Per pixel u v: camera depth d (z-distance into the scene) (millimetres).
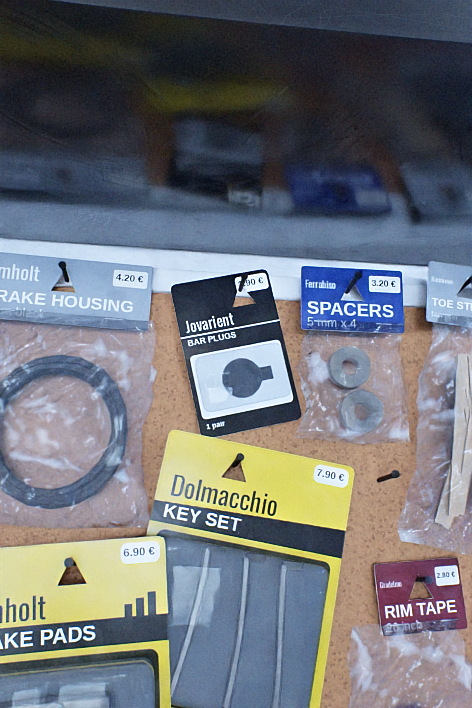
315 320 490
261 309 502
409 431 502
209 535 450
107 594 419
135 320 480
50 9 271
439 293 498
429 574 470
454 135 354
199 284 500
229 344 493
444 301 497
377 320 497
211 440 463
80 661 409
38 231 493
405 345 516
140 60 300
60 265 466
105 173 403
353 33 280
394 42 285
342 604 470
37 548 420
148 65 303
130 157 384
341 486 467
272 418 486
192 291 499
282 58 296
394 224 465
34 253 511
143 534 465
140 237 499
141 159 386
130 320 480
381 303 500
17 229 491
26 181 417
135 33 283
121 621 416
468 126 345
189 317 494
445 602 468
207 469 459
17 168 401
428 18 285
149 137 362
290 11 278
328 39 284
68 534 460
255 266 529
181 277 503
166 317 499
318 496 463
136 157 384
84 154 382
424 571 471
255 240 499
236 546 450
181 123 348
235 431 480
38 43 291
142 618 418
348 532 481
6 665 404
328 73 306
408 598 465
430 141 360
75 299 479
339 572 454
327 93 320
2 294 474
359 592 473
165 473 455
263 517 456
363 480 490
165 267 521
